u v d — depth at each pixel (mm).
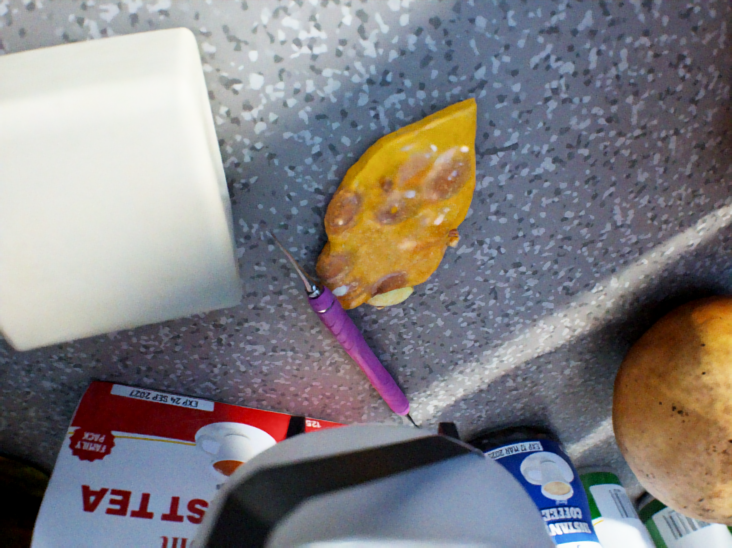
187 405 205
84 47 100
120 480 167
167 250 94
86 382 195
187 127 80
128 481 168
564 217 173
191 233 93
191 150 83
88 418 179
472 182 151
